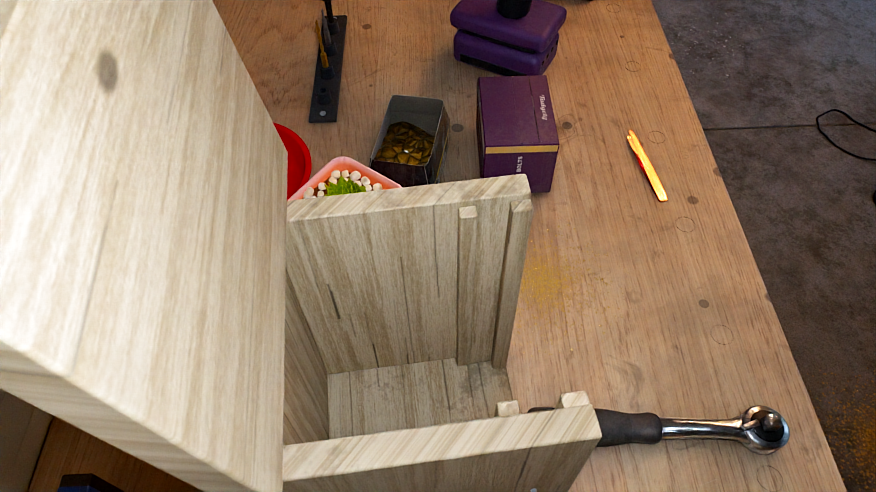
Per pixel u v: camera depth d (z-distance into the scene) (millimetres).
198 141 208
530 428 257
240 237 231
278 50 772
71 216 132
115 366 137
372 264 369
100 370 132
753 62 2109
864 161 1831
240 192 240
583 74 730
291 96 720
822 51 2134
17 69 124
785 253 1647
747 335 525
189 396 168
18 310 111
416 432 257
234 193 233
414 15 808
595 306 546
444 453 252
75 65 144
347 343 448
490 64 720
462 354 470
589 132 673
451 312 430
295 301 386
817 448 469
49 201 126
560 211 610
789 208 1735
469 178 638
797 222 1706
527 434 256
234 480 189
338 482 259
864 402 1403
